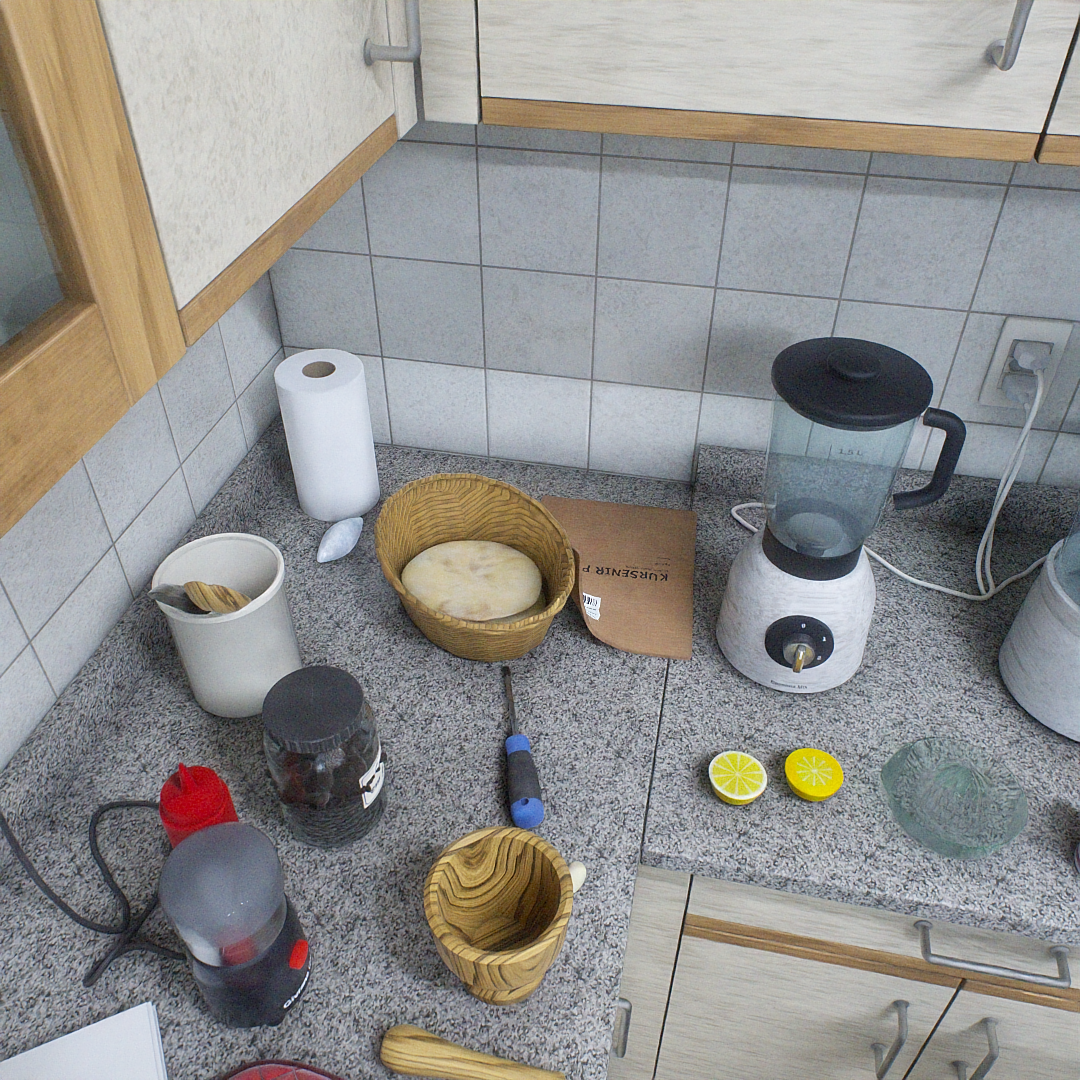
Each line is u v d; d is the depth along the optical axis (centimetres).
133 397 45.0
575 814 95.8
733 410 129.6
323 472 125.6
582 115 75.8
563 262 121.2
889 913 95.9
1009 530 130.0
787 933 102.0
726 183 111.0
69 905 88.2
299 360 123.9
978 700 107.4
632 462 138.4
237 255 52.9
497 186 116.7
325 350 125.9
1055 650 99.1
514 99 76.2
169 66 44.4
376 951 85.0
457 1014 80.8
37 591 93.1
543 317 126.6
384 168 118.2
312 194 61.0
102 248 41.4
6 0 34.3
